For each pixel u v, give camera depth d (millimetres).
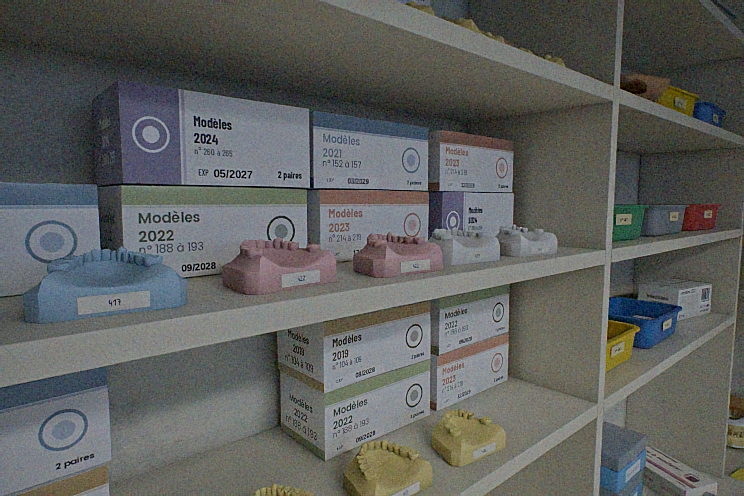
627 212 717
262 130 401
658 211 811
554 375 657
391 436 527
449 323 591
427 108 625
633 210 729
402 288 356
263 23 327
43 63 380
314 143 441
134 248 343
